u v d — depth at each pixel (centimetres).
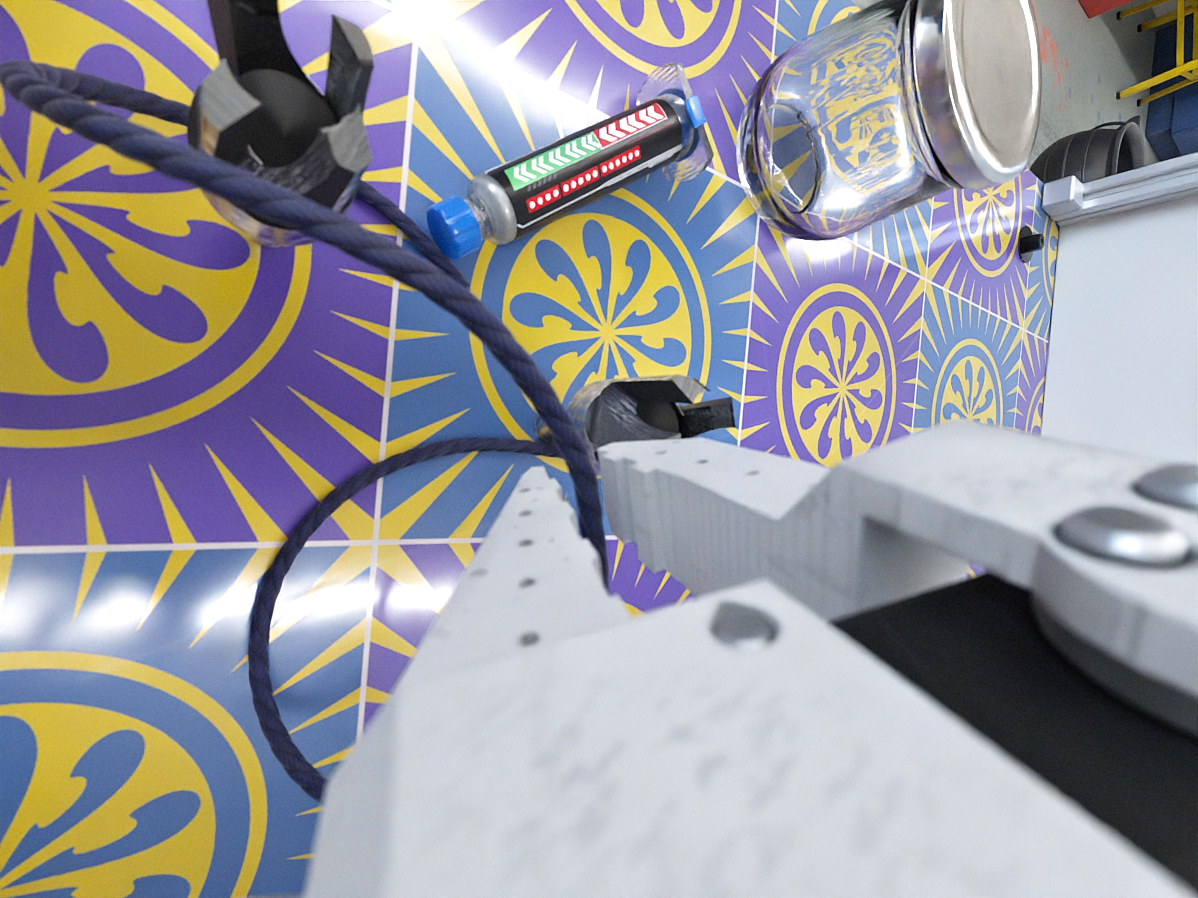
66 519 11.2
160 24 11.6
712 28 20.3
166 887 12.5
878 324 27.6
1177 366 34.8
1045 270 39.4
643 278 19.1
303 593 13.7
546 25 16.5
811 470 7.2
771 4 21.9
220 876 13.0
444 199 15.1
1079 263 39.2
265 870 13.6
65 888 11.5
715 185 20.8
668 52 19.2
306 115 8.8
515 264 16.4
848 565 5.1
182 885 12.6
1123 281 37.2
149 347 11.8
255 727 13.3
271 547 13.2
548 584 5.6
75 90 8.9
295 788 13.8
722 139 20.9
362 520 14.4
